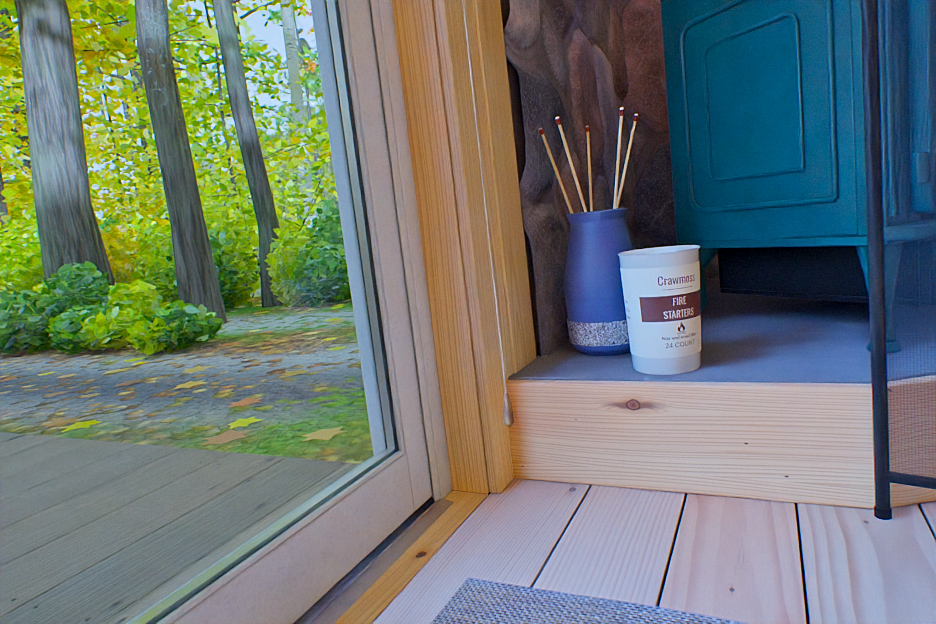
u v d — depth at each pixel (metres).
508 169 0.988
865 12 0.654
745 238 1.044
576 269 1.015
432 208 0.877
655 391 0.841
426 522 0.846
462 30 0.866
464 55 0.868
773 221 0.988
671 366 0.864
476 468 0.918
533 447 0.937
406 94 0.865
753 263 1.139
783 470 0.786
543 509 0.848
